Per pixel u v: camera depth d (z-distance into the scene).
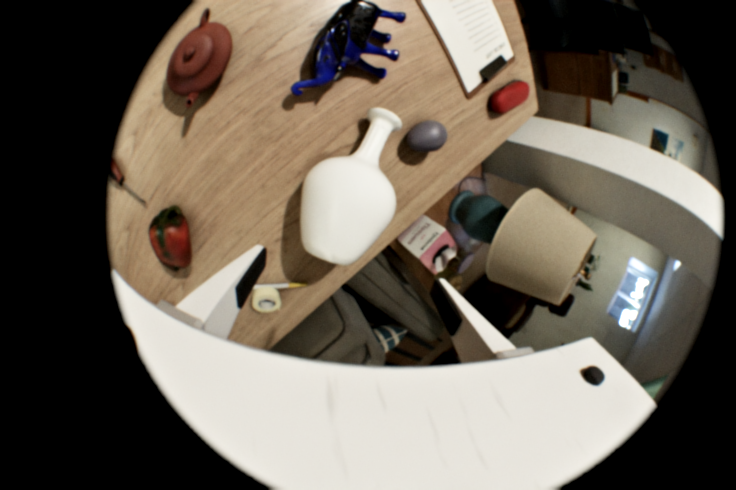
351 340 0.481
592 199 0.521
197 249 0.257
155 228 0.159
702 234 0.211
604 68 1.167
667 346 0.908
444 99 0.421
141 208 0.168
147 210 0.178
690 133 1.244
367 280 0.676
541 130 0.623
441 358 2.900
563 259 0.442
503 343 0.073
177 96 0.161
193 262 0.257
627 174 0.388
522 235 0.503
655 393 0.544
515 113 0.567
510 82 0.471
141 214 0.170
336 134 0.334
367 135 0.322
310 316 0.524
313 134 0.313
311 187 0.259
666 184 0.313
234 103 0.225
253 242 0.317
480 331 0.078
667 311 1.386
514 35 0.447
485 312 2.173
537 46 1.573
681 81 0.682
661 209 0.328
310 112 0.296
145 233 0.181
